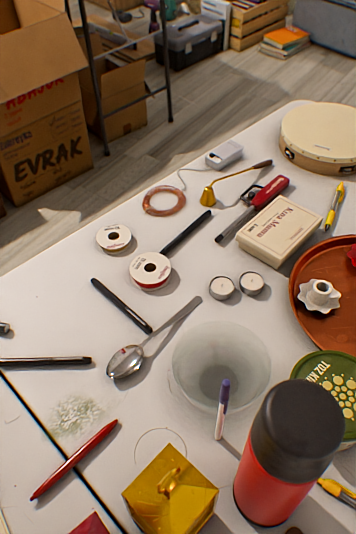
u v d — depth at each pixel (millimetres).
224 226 797
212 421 572
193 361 627
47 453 549
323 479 526
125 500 438
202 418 575
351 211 818
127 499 427
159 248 765
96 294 704
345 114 947
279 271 729
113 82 2028
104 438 560
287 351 635
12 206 1947
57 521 501
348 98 2485
